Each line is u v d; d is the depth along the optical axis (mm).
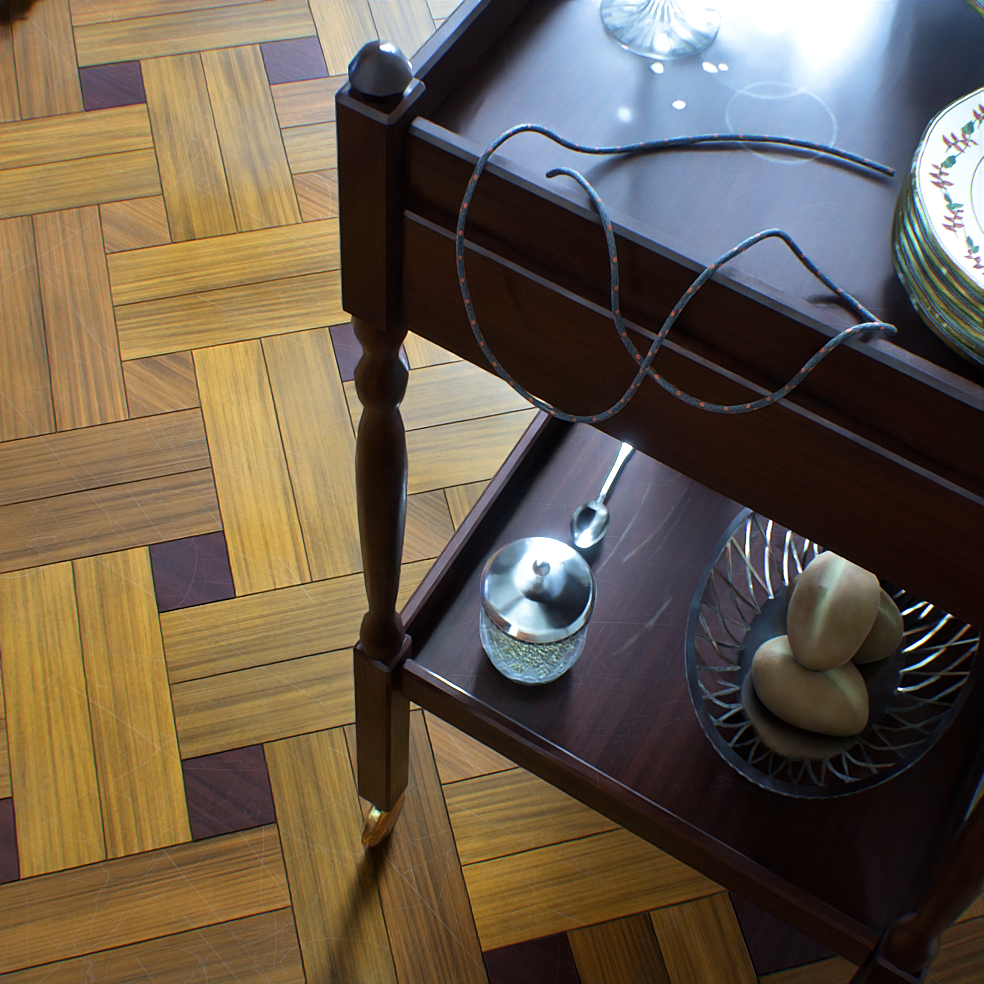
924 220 692
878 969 1029
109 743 1425
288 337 1702
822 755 1139
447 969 1325
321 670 1478
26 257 1747
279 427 1635
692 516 1266
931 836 1121
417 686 1139
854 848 1113
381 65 715
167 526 1559
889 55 837
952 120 731
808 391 719
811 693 1123
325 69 1945
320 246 1779
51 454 1600
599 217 710
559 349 783
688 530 1258
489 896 1363
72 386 1650
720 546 1160
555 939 1344
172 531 1556
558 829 1401
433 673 1136
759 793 1133
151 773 1411
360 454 945
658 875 1381
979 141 729
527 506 1263
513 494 1269
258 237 1781
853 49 838
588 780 1095
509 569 1119
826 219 765
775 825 1120
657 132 794
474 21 786
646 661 1189
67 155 1839
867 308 734
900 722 1171
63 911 1336
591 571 1136
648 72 819
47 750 1418
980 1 804
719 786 1134
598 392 790
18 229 1770
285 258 1766
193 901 1347
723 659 1169
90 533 1549
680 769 1140
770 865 1102
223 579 1528
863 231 762
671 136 792
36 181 1813
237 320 1712
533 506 1263
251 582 1528
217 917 1340
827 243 756
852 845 1114
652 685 1178
